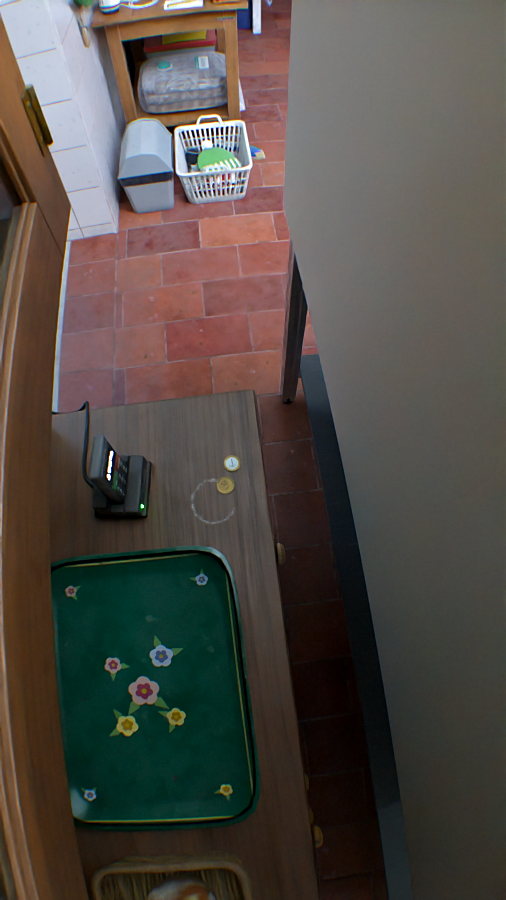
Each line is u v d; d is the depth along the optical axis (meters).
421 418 0.408
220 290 1.861
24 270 0.262
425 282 0.353
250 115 2.256
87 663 0.604
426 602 0.448
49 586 0.259
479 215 0.256
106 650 0.610
